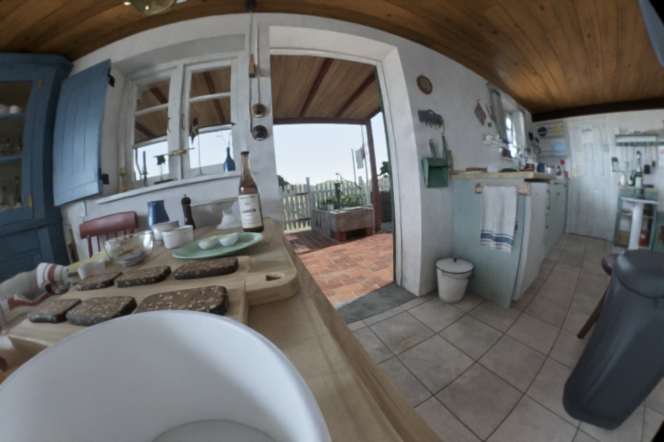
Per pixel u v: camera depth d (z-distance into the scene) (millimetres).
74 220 581
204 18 670
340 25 926
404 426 69
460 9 646
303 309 163
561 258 1204
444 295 1208
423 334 967
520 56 866
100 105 523
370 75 1919
